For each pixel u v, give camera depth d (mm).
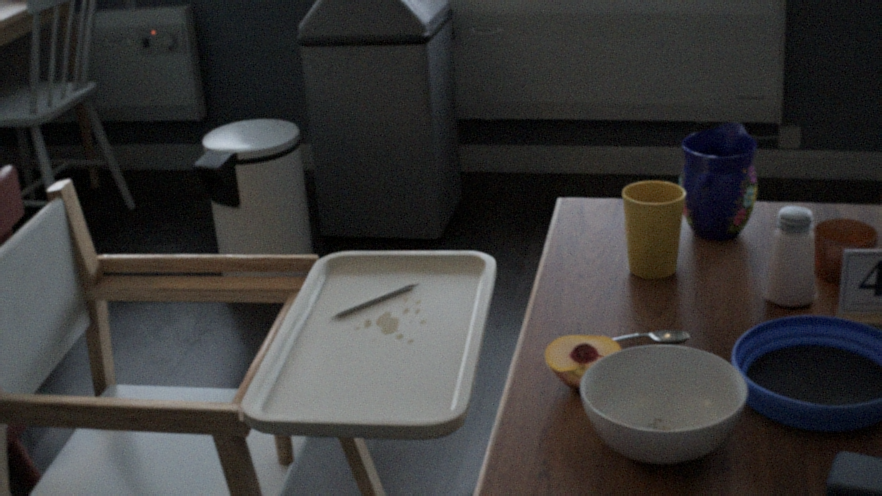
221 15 3748
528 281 3005
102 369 1522
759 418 1032
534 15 3438
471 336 1215
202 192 3790
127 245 3411
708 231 1391
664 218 1276
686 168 1384
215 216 2978
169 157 4009
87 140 3815
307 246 3045
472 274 1384
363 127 3162
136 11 3718
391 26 3017
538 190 3603
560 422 1053
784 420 1012
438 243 3271
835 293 1250
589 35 3428
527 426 1051
